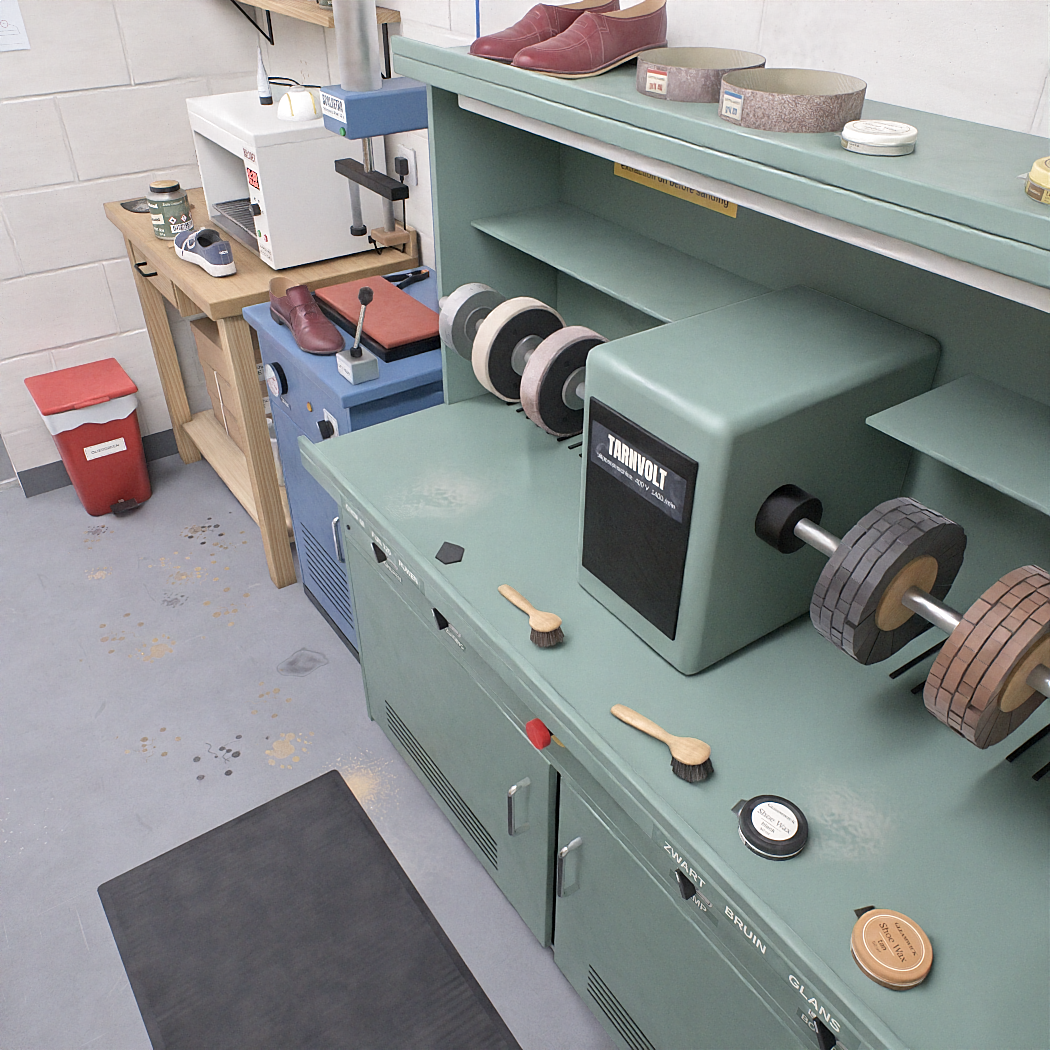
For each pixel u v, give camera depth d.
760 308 1.280
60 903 1.899
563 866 1.419
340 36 1.721
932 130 1.072
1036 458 1.023
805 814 1.080
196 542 2.899
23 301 2.800
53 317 2.871
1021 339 1.124
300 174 2.214
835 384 1.109
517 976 1.779
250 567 2.798
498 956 1.811
